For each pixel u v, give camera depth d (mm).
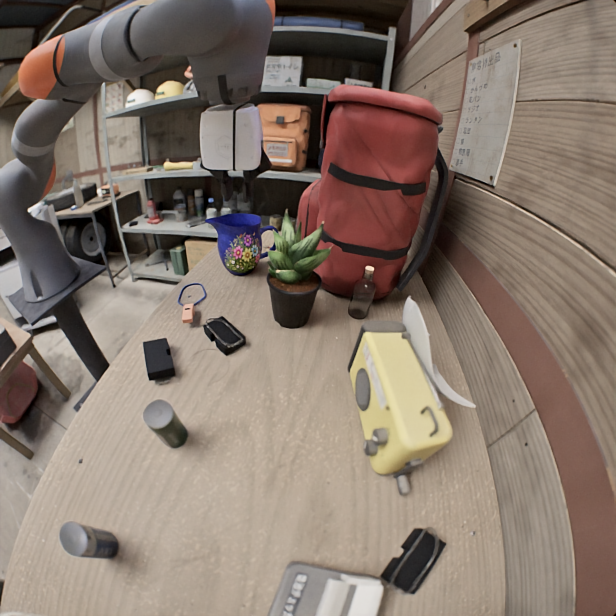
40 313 464
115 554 119
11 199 319
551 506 114
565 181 162
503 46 176
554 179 180
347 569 151
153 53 162
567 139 139
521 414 216
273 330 412
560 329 181
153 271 1802
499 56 199
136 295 1693
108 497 168
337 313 464
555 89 124
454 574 128
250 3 134
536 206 222
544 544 92
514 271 275
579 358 147
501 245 307
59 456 179
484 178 338
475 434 272
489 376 302
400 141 298
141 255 2035
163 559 135
